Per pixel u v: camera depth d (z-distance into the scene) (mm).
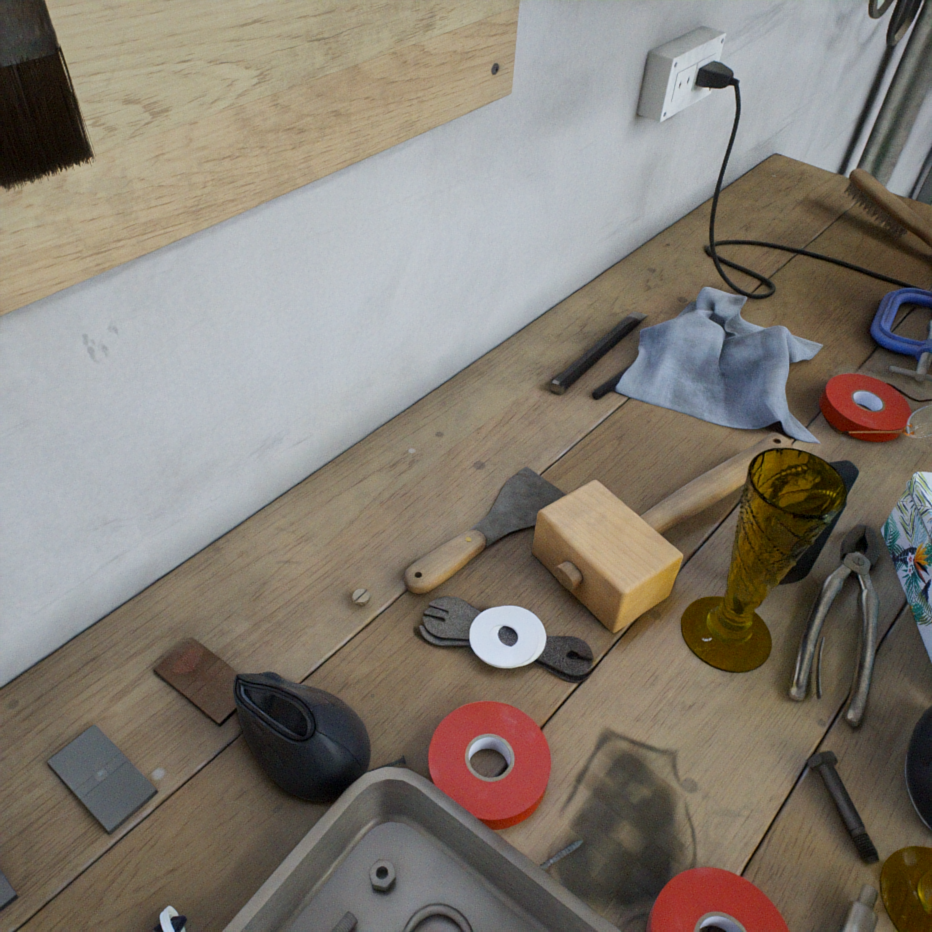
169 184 562
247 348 721
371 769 659
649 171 1139
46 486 633
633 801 650
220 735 674
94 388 622
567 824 636
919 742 668
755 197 1348
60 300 566
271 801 639
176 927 569
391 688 709
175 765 655
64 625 719
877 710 716
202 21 525
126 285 599
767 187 1374
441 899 595
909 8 1640
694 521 856
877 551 820
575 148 966
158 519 742
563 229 1037
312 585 780
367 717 690
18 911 582
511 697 708
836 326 1108
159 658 720
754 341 1003
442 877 605
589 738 685
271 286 706
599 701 709
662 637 757
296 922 581
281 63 583
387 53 652
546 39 827
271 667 718
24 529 637
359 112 659
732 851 629
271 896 557
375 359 871
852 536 832
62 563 683
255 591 772
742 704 714
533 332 1071
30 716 679
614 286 1153
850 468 703
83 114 497
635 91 1006
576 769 667
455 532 832
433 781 635
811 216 1312
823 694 724
